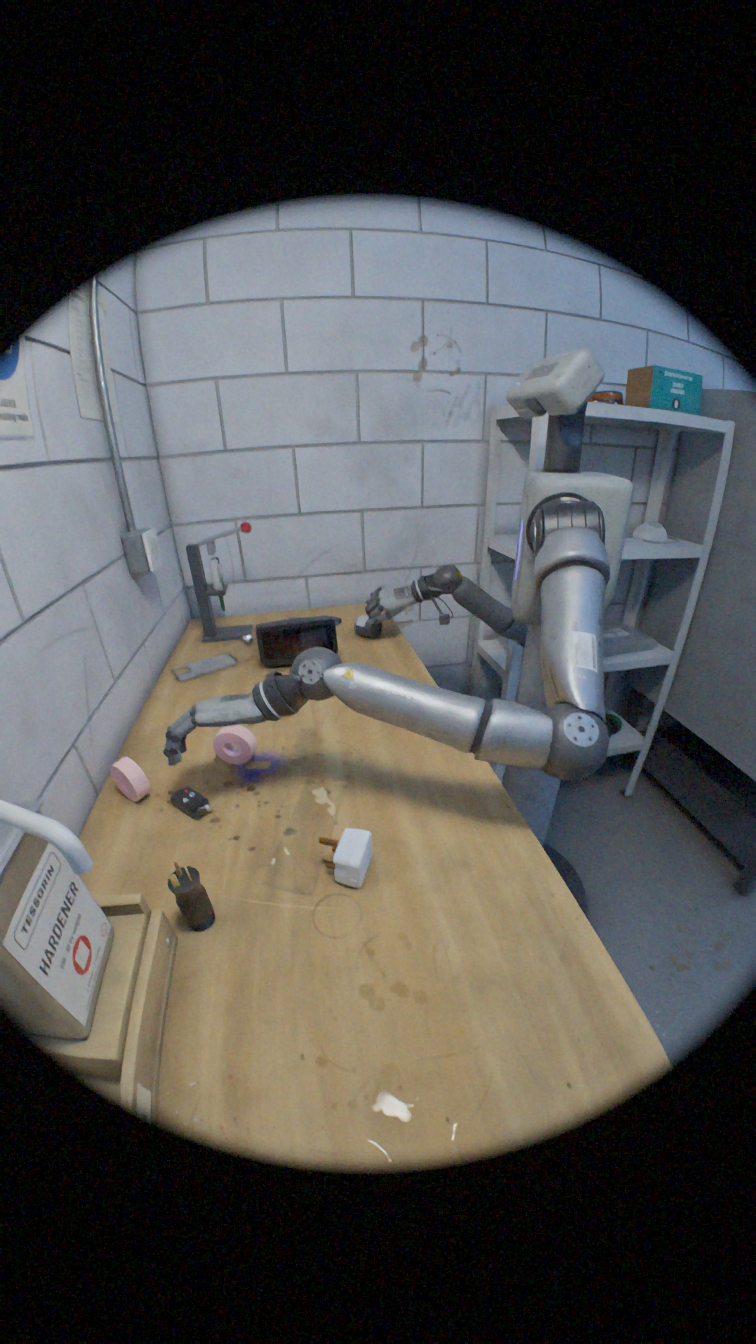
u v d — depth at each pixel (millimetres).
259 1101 316
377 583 1483
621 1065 319
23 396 513
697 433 1300
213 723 553
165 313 1004
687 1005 1039
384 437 1264
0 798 441
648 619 1692
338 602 1492
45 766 541
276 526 1337
